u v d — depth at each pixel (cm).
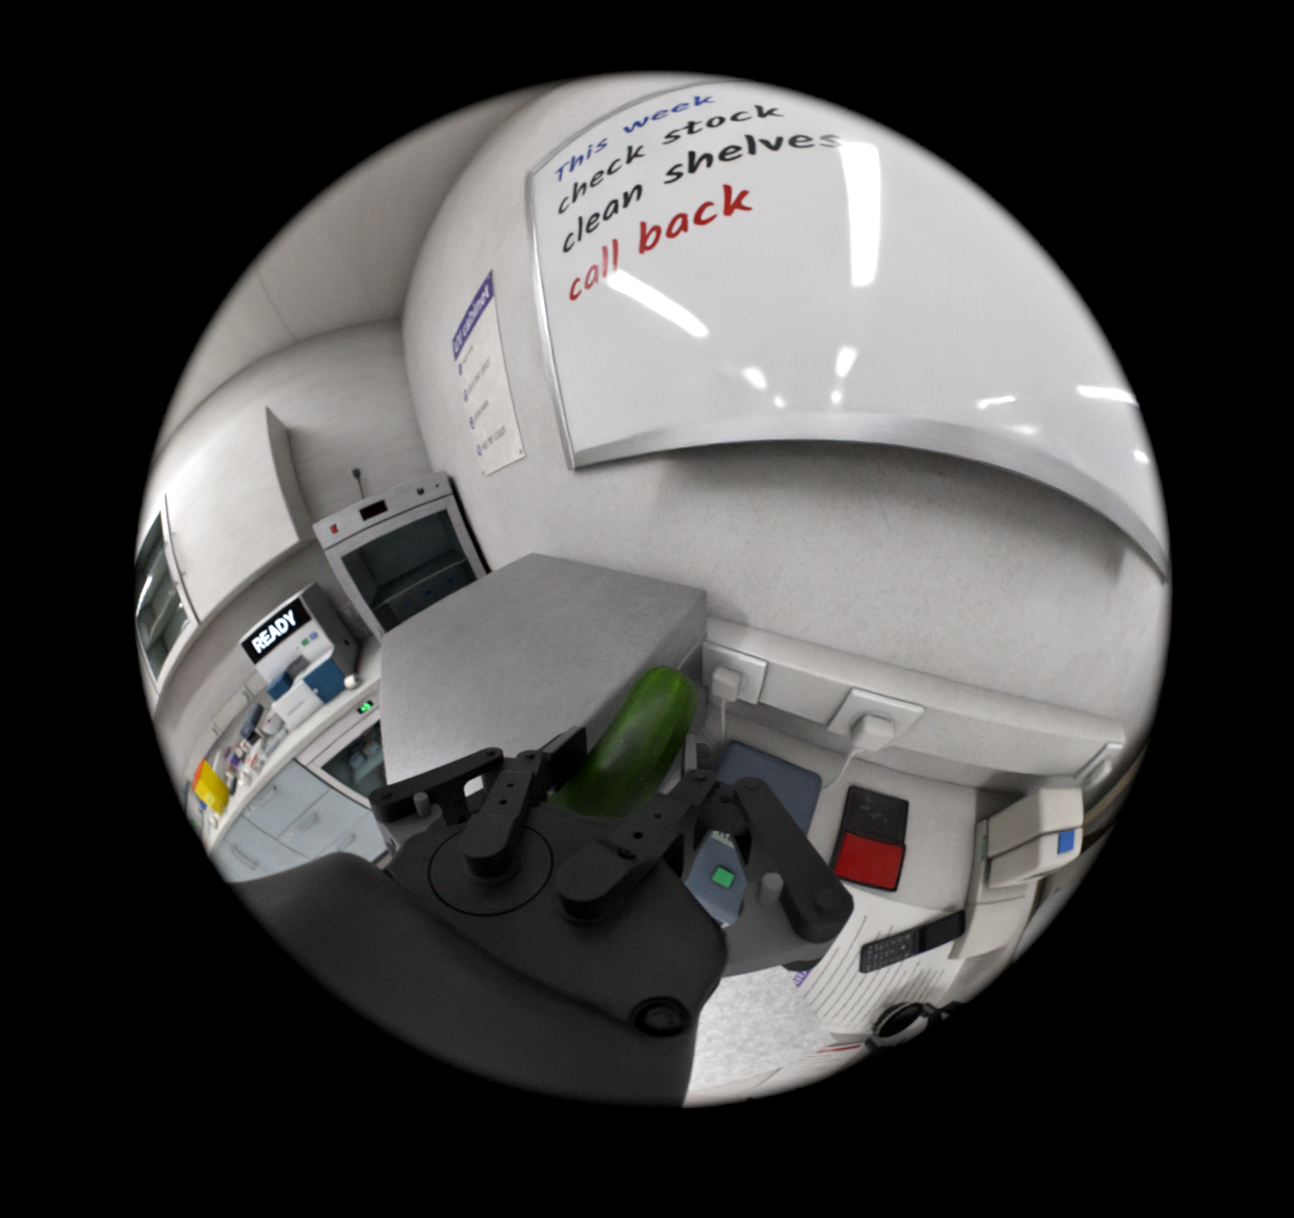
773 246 7.6
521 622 25.9
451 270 22.0
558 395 27.2
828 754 31.0
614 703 16.6
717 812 6.5
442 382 48.8
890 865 12.9
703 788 6.9
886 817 19.1
